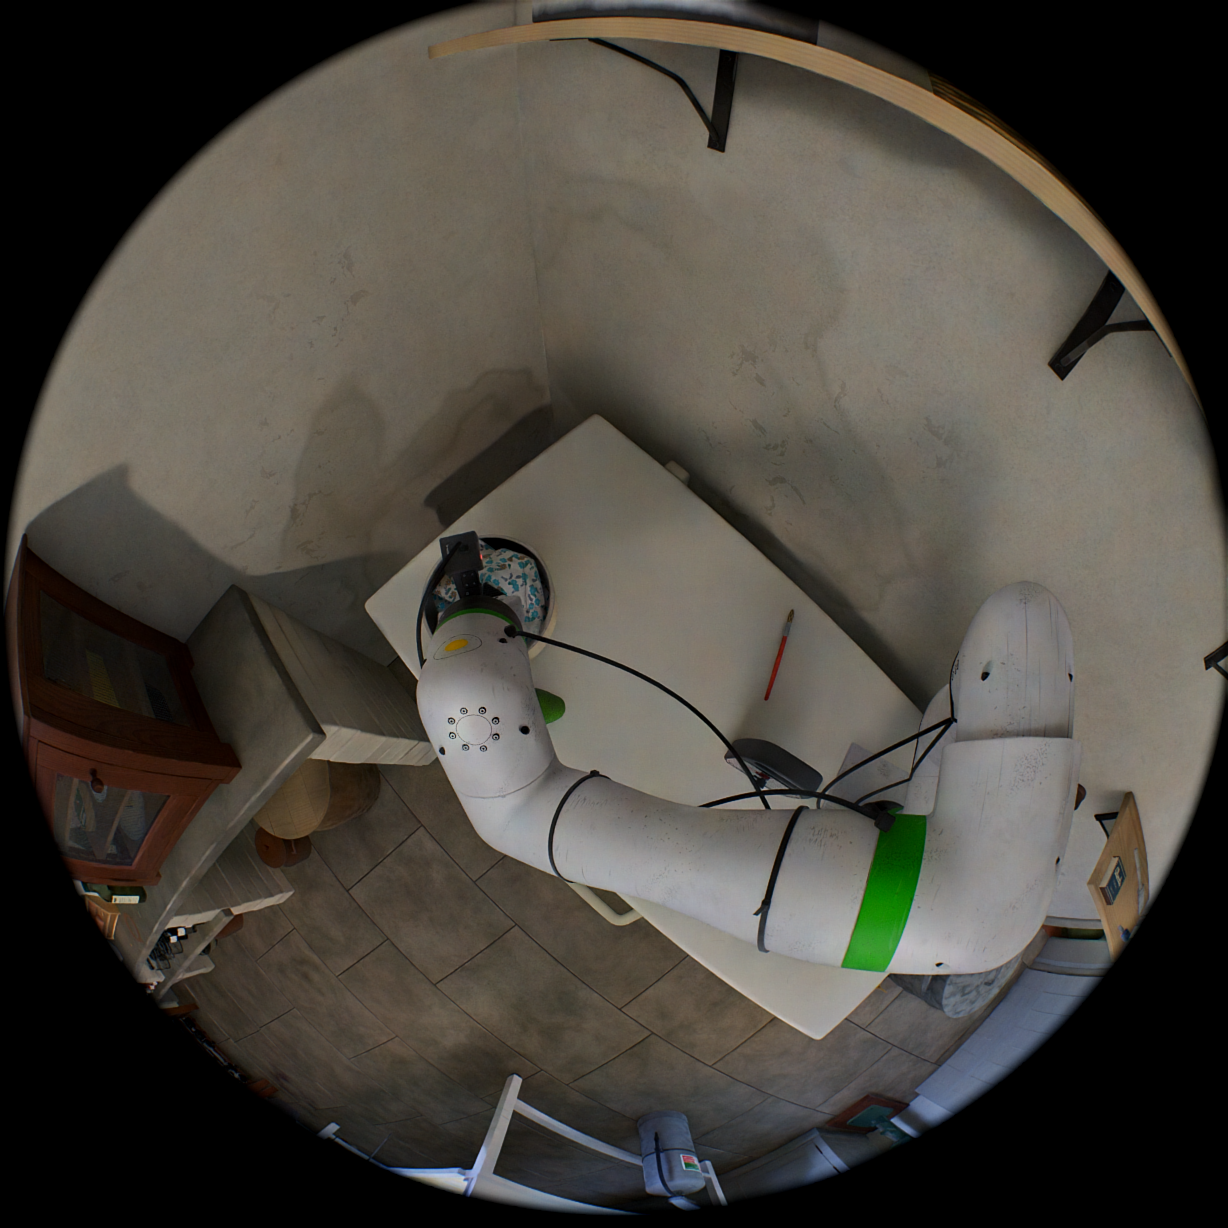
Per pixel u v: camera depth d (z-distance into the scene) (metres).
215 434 0.585
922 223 0.310
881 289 0.421
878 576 0.796
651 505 0.928
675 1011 1.298
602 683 0.821
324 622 1.209
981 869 0.205
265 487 0.762
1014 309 0.298
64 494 0.318
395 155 0.440
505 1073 1.164
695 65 0.281
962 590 0.641
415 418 0.972
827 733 0.798
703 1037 1.253
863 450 0.633
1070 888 0.701
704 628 0.854
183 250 0.285
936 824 0.257
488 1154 0.558
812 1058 1.179
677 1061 1.210
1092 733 0.504
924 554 0.667
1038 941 1.237
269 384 0.617
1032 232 0.203
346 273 0.575
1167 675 0.303
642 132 0.435
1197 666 0.226
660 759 0.783
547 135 0.524
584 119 0.458
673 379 0.855
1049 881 0.175
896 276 0.391
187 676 0.707
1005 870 0.193
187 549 0.671
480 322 0.895
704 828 0.334
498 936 1.387
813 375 0.606
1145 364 0.171
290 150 0.292
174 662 0.683
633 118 0.418
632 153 0.481
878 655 0.956
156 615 0.671
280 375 0.624
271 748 0.725
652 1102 1.123
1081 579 0.421
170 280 0.305
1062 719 0.219
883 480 0.641
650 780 0.771
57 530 0.327
